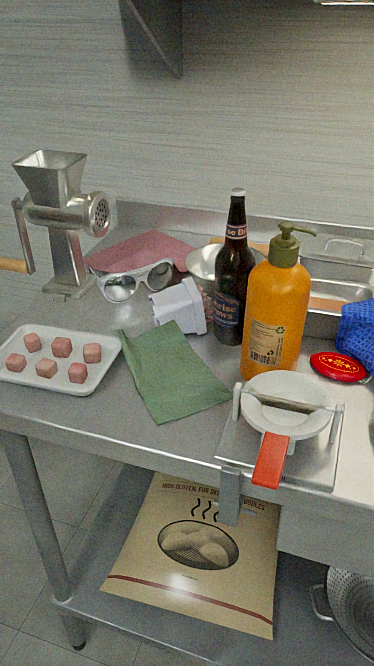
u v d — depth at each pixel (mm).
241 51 905
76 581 1135
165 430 650
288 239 607
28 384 711
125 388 716
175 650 1025
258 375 642
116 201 1143
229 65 924
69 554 1444
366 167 946
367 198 976
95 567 1161
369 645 1002
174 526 1108
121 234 1128
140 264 966
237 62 917
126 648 1242
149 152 1070
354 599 1077
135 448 631
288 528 656
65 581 1064
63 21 977
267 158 996
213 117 986
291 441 583
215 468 602
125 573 1063
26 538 1487
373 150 925
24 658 1229
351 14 822
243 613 997
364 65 856
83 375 711
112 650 1239
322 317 765
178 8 881
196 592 1021
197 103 981
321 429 570
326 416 582
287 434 560
